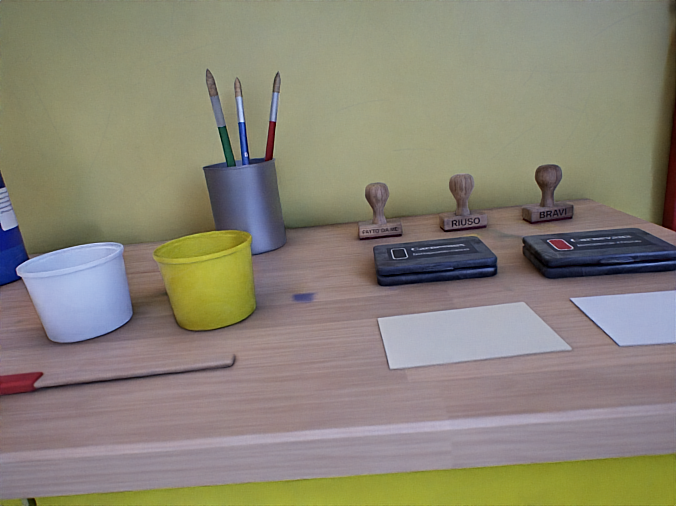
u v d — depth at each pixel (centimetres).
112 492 26.8
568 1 55.8
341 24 57.3
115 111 61.2
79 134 62.2
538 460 22.9
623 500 26.0
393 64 58.5
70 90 60.5
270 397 26.1
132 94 60.4
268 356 30.7
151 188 64.2
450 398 24.3
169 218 65.5
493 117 60.2
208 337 34.4
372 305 36.6
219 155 62.6
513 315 32.1
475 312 33.2
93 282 35.4
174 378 29.3
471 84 59.0
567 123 60.2
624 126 60.1
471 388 24.9
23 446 24.4
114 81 60.0
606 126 60.1
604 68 58.0
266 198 52.9
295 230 63.2
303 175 63.1
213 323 35.2
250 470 23.5
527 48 57.5
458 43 57.6
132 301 43.6
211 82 45.9
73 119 61.6
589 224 50.9
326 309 36.9
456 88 59.2
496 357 27.4
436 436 22.6
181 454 23.3
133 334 36.4
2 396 29.5
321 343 31.6
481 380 25.5
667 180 61.4
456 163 62.1
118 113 61.2
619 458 25.1
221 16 57.3
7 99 61.0
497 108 59.8
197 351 32.5
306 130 61.3
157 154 62.8
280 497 26.6
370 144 61.6
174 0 56.9
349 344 31.0
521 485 25.9
